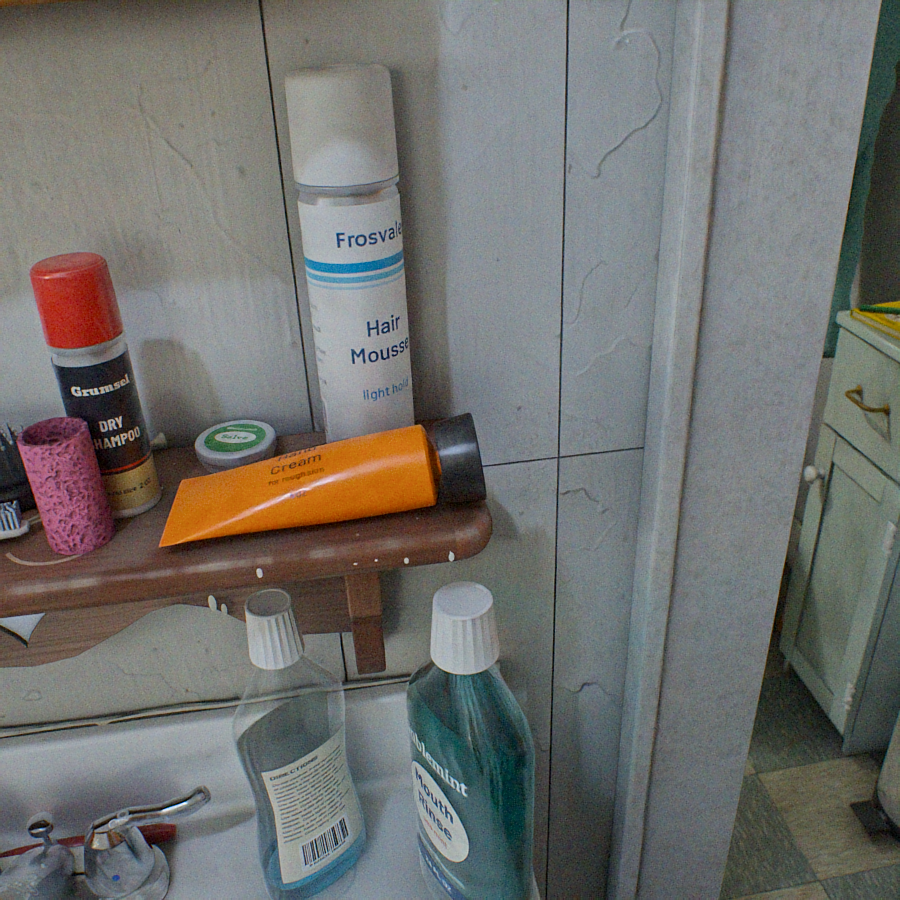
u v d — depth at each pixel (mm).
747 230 496
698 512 588
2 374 485
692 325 507
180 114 437
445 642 455
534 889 579
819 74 459
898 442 1338
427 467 418
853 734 1596
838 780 1577
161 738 604
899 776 1425
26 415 499
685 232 479
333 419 475
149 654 595
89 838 550
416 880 588
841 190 493
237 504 418
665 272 506
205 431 502
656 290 526
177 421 516
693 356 517
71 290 390
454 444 419
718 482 579
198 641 596
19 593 401
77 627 552
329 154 401
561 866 783
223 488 433
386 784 658
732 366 537
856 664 1520
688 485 576
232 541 427
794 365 544
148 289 476
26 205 445
